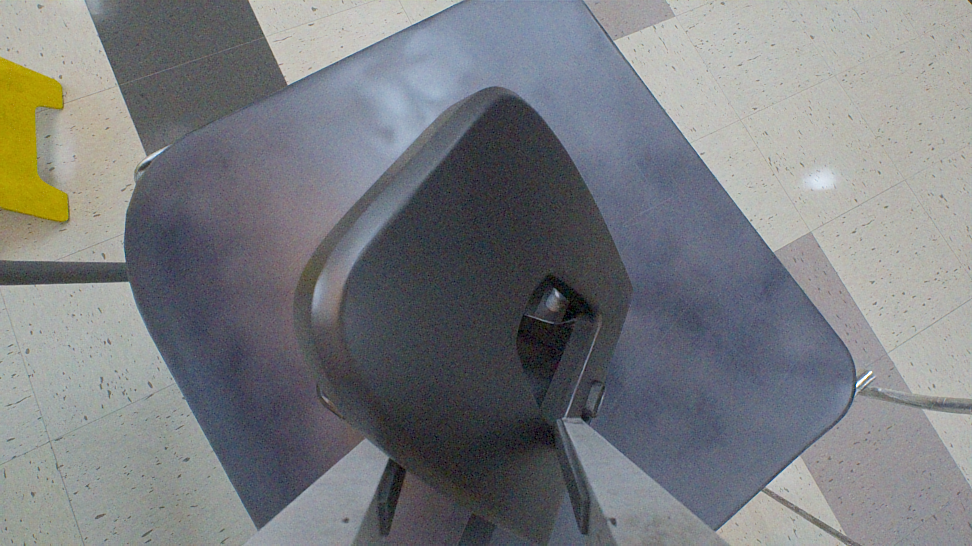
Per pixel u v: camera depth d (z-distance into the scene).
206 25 0.759
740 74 0.862
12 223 0.659
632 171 0.296
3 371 0.618
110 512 0.597
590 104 0.302
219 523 0.608
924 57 0.923
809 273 0.788
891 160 0.859
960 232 0.842
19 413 0.609
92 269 0.432
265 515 0.250
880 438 0.739
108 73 0.723
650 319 0.278
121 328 0.646
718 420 0.266
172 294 0.259
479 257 0.090
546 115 0.298
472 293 0.088
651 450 0.259
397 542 0.234
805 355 0.277
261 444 0.247
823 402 0.272
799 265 0.790
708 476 0.258
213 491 0.615
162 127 0.714
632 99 0.302
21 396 0.614
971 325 0.803
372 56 0.289
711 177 0.294
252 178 0.264
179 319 0.258
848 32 0.914
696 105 0.836
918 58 0.921
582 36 0.307
